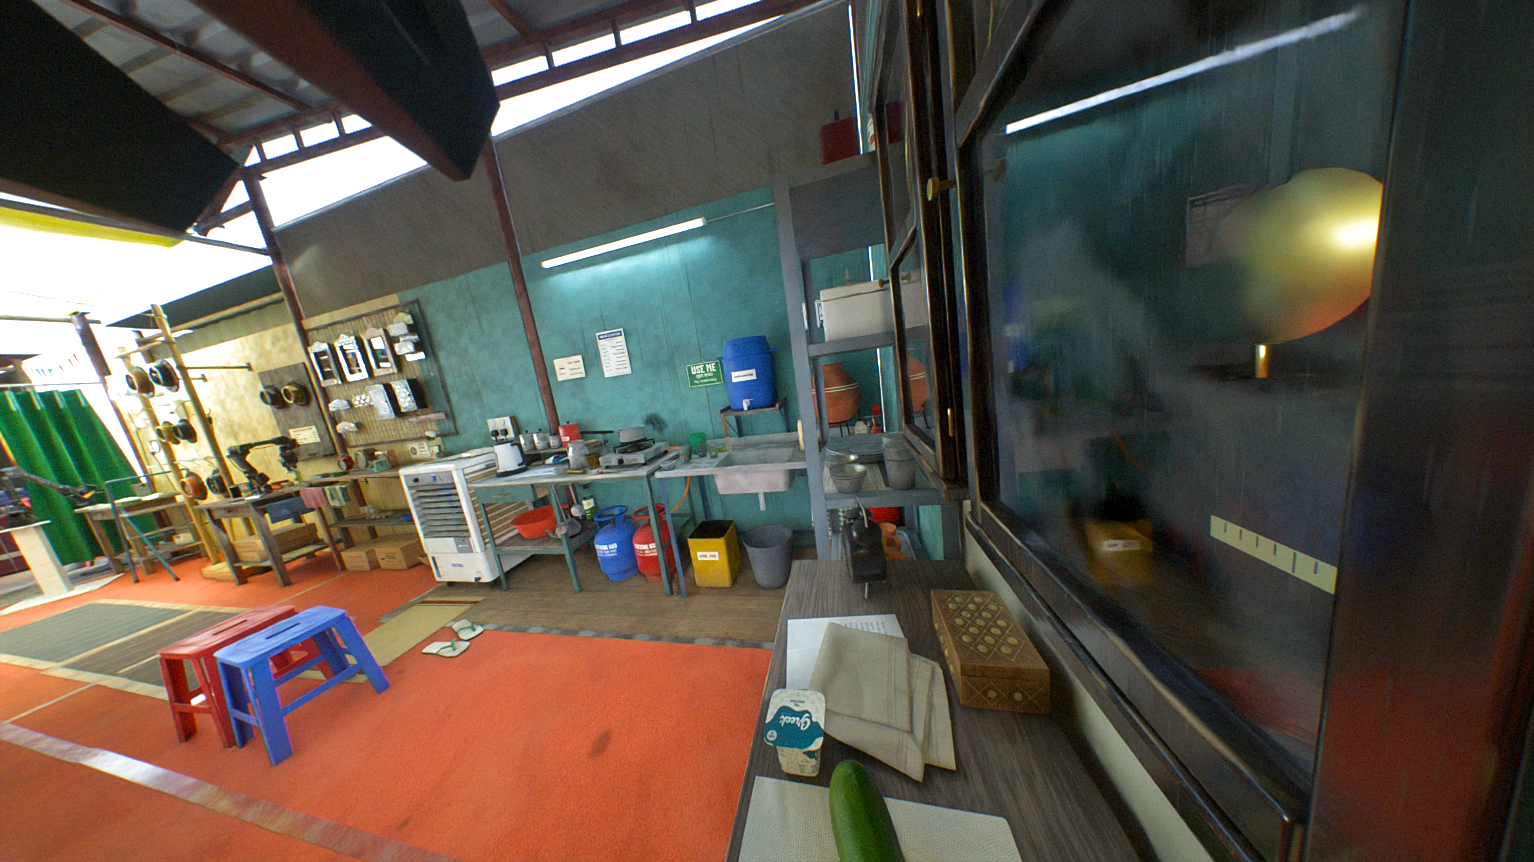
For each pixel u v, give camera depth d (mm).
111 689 1846
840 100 1742
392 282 2650
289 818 1091
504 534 2385
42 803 1262
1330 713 72
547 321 2365
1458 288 51
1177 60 171
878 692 420
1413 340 56
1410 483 58
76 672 2046
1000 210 235
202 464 3732
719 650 1508
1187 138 171
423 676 1610
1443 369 54
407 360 2737
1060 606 170
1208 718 105
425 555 2820
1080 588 163
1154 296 199
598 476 1873
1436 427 55
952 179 237
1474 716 55
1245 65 145
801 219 793
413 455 2933
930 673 437
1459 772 57
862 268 1844
